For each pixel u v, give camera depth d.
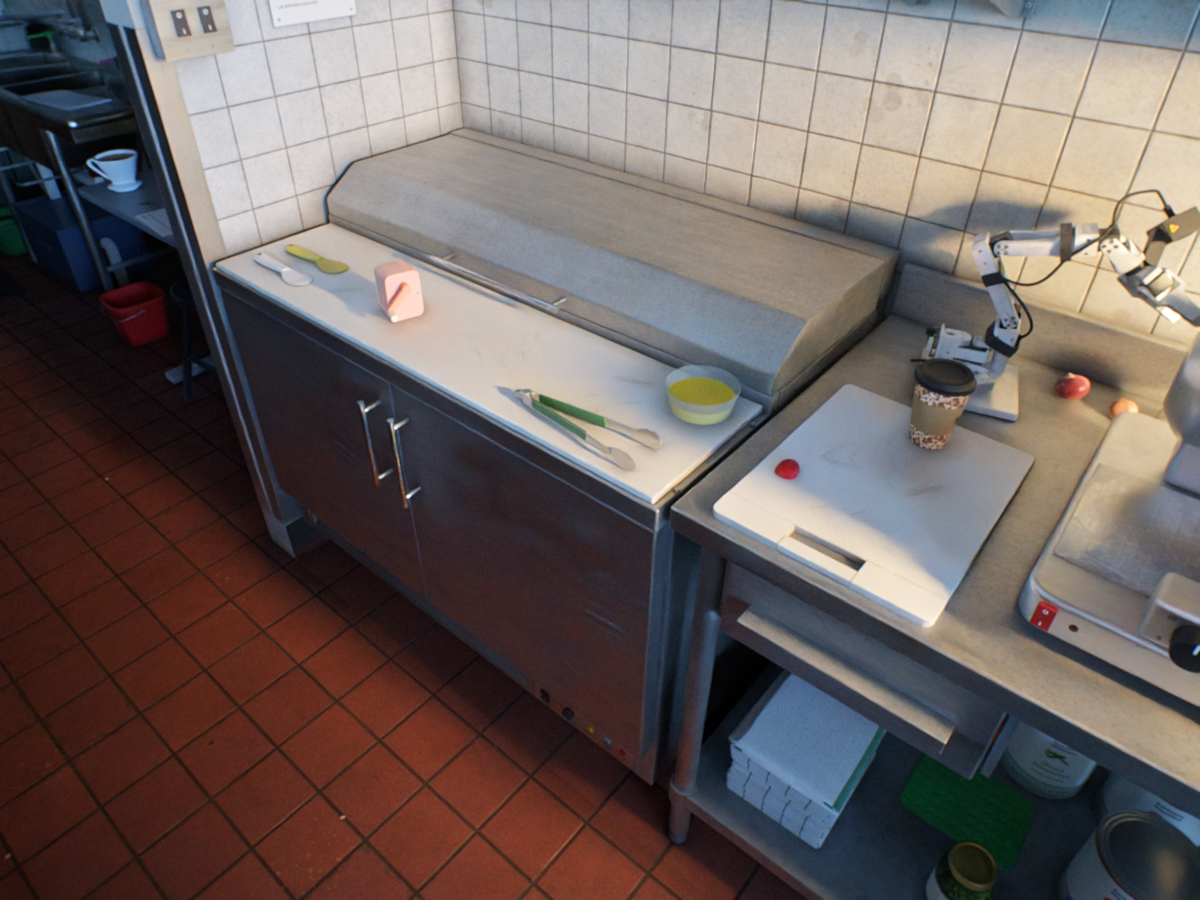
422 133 1.995
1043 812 1.444
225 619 2.043
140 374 2.981
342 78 1.769
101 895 1.500
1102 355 1.303
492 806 1.652
